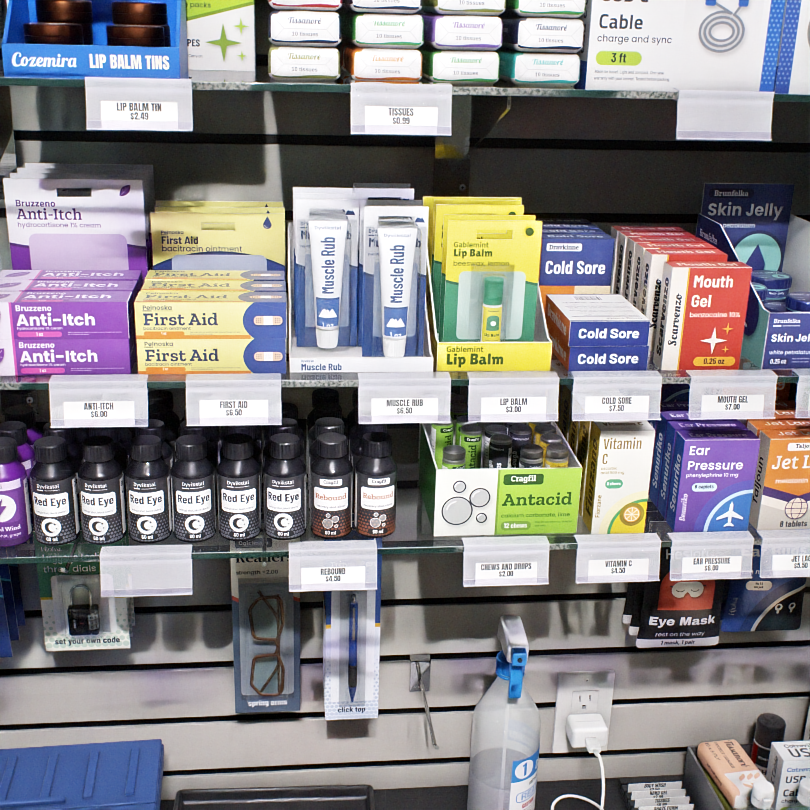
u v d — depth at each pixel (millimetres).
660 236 1041
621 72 854
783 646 1401
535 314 980
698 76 861
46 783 1194
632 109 1146
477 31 831
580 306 963
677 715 1415
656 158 1166
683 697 1423
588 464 995
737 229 1100
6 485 915
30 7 880
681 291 922
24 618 1266
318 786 1374
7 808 1161
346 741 1374
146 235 1026
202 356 895
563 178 1163
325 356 949
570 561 1321
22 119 1085
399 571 1301
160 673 1313
